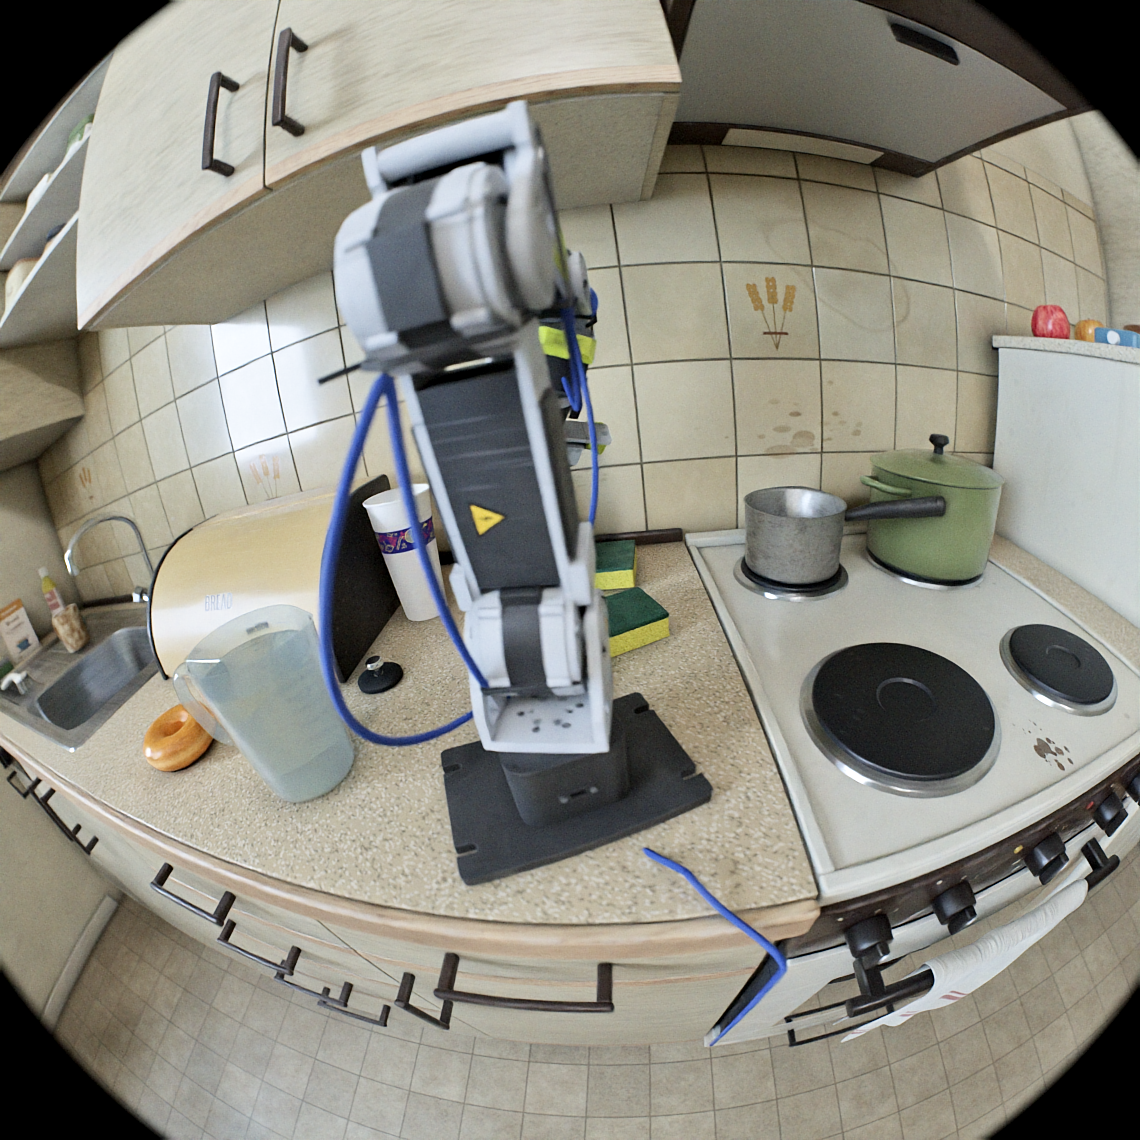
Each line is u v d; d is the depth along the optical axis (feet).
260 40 0.524
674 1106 1.423
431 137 0.422
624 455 2.207
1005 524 1.850
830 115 1.038
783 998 0.958
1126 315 1.171
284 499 1.966
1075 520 1.288
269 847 0.840
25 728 1.130
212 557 1.594
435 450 0.620
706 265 1.778
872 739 0.928
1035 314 1.339
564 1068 1.776
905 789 0.787
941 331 1.744
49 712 1.493
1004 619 1.249
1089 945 1.005
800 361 1.935
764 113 1.137
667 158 1.542
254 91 0.650
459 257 0.377
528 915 0.714
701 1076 1.598
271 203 0.954
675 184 1.604
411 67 0.694
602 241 1.761
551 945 0.661
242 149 0.762
